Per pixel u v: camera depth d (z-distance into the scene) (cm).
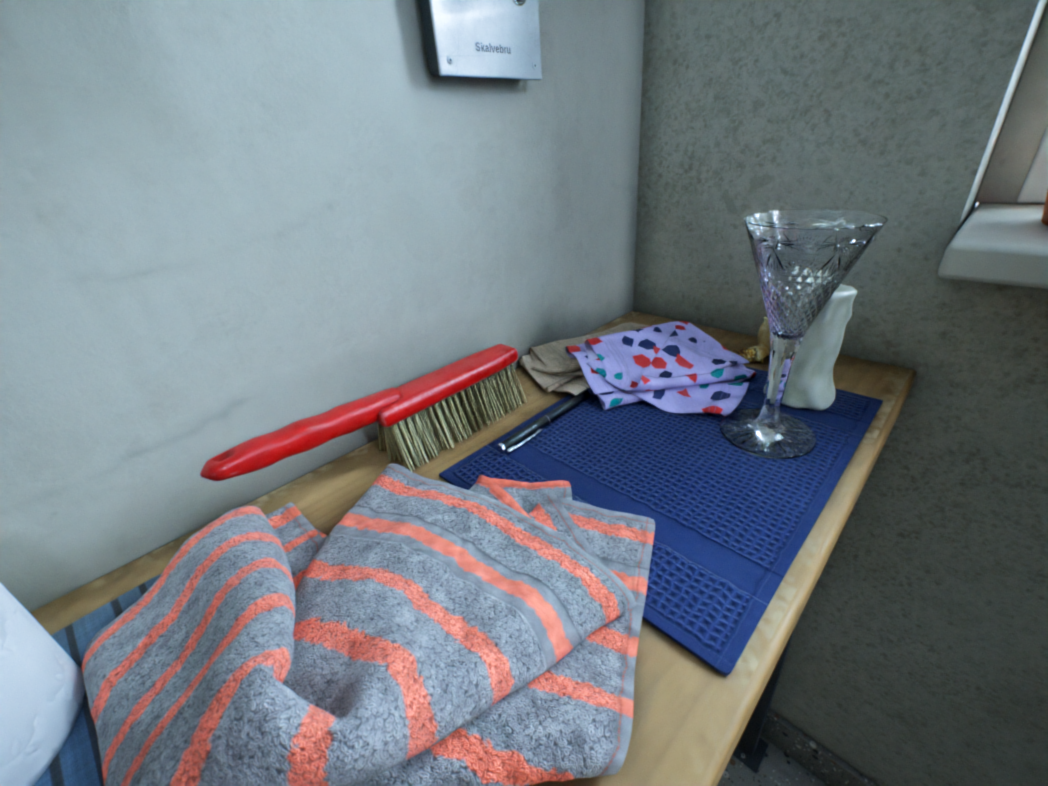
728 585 26.8
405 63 36.4
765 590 26.3
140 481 31.8
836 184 47.6
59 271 26.1
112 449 30.1
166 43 26.5
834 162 47.0
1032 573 48.5
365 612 20.7
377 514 29.9
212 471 29.4
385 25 34.5
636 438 40.6
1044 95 43.8
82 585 31.1
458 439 42.3
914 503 54.0
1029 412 43.8
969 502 50.1
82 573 30.9
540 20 44.2
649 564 28.1
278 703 14.9
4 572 28.1
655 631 25.1
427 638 19.4
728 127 52.6
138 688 20.6
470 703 18.1
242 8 28.4
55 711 21.6
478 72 38.7
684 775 19.4
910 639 60.7
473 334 49.7
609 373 47.1
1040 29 42.5
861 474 34.9
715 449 38.2
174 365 31.2
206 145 29.1
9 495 27.3
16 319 25.4
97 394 28.8
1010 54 36.5
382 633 19.2
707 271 61.0
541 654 21.0
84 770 20.7
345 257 37.4
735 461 36.7
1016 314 41.9
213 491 35.4
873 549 59.6
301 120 32.4
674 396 45.1
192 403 32.6
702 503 32.8
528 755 18.7
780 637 24.3
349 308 38.9
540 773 18.5
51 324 26.4
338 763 14.8
